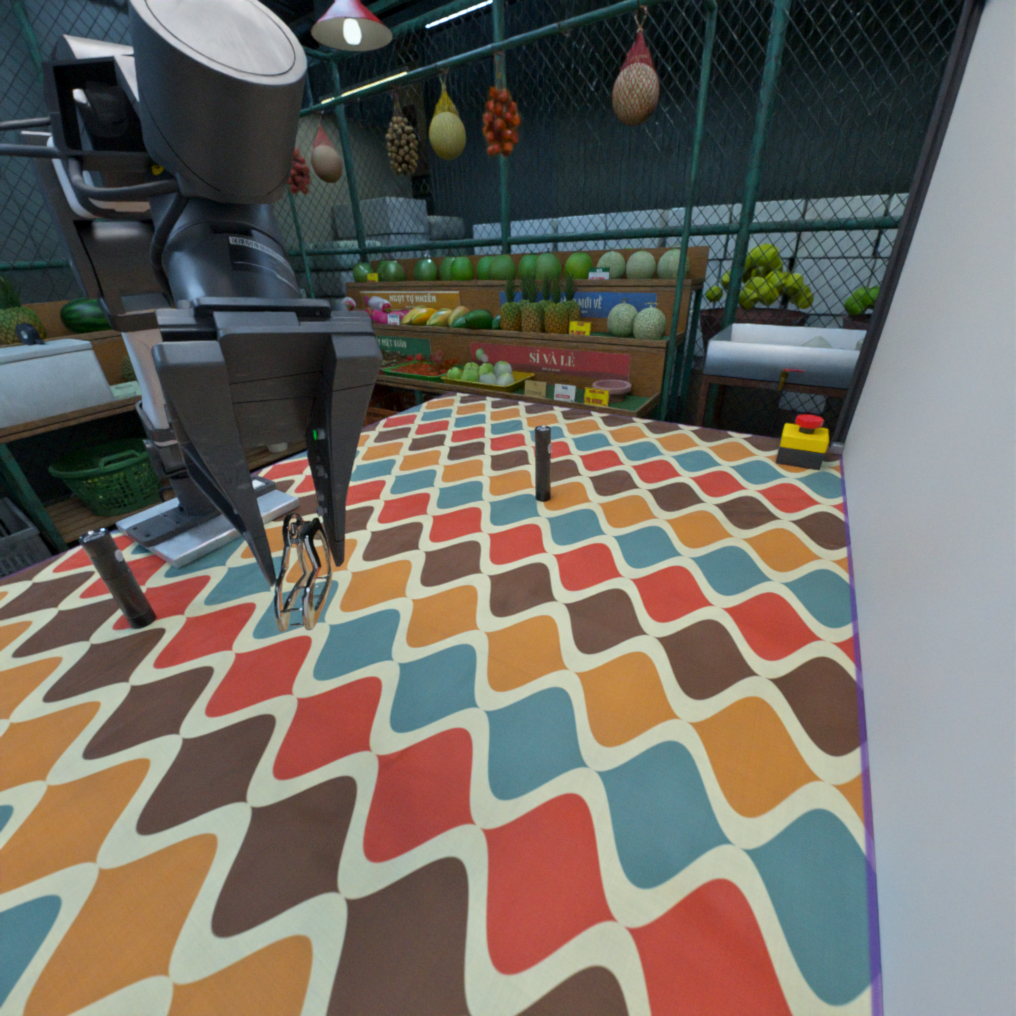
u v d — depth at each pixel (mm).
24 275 1990
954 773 216
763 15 3767
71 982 232
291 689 402
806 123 3915
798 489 694
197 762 344
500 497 708
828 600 475
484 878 273
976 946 167
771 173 4209
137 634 469
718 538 586
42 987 230
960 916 181
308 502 718
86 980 233
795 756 331
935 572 300
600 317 2255
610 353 2004
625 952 240
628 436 917
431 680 406
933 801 227
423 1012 222
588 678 401
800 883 262
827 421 2329
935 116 580
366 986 231
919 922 207
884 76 3536
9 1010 222
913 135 3594
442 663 423
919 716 267
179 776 334
